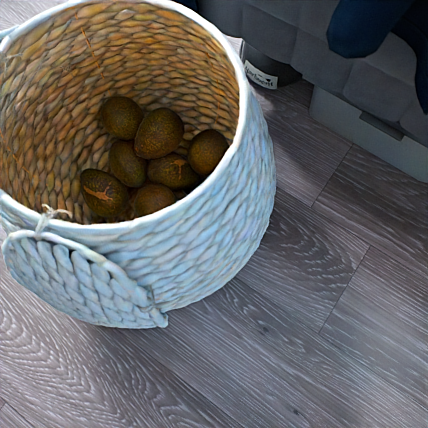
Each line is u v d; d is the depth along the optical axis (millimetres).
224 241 458
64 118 666
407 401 640
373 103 559
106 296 426
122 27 526
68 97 640
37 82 554
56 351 672
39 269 406
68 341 677
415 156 714
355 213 750
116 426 632
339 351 667
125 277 401
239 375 656
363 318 685
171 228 393
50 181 683
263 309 692
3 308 697
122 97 666
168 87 692
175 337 677
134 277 438
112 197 686
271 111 828
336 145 799
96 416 638
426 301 694
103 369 661
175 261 434
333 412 636
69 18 474
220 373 657
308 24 515
